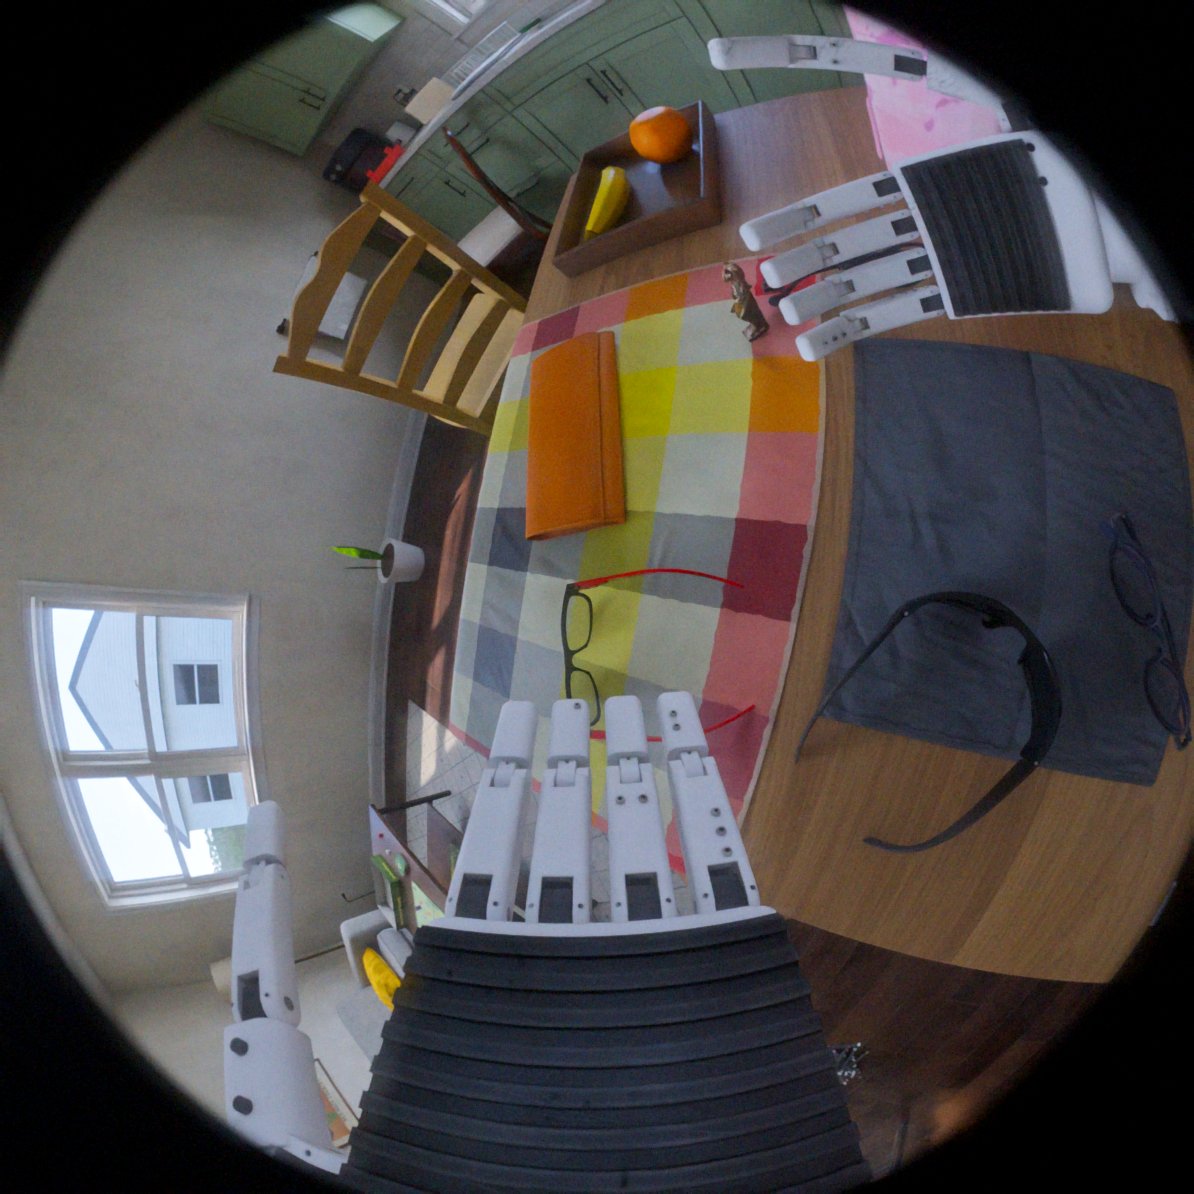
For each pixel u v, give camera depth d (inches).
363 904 83.37
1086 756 4.05
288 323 51.99
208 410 45.21
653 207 11.61
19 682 18.97
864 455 7.88
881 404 7.53
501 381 36.44
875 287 4.75
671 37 15.04
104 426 29.27
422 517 78.95
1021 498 5.50
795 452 8.94
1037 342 4.64
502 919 2.79
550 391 12.95
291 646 67.52
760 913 2.37
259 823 3.56
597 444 11.90
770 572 9.30
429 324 27.20
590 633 12.42
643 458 11.71
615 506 11.68
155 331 31.44
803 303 5.28
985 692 5.96
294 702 68.84
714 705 9.98
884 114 3.40
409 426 80.37
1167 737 2.45
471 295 46.85
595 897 46.83
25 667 20.25
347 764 80.18
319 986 57.78
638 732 4.99
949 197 2.48
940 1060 14.63
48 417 19.05
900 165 2.69
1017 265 2.48
